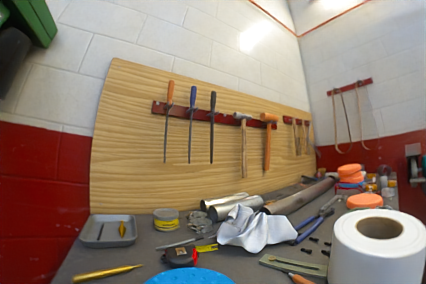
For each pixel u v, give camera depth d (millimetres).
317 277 167
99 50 461
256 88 1034
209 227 386
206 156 666
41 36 249
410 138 759
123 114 479
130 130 484
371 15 1081
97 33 458
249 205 533
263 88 1083
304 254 248
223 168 705
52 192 246
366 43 1119
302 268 196
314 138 1393
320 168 1207
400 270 80
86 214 301
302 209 536
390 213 179
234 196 609
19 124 215
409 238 105
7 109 192
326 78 1403
